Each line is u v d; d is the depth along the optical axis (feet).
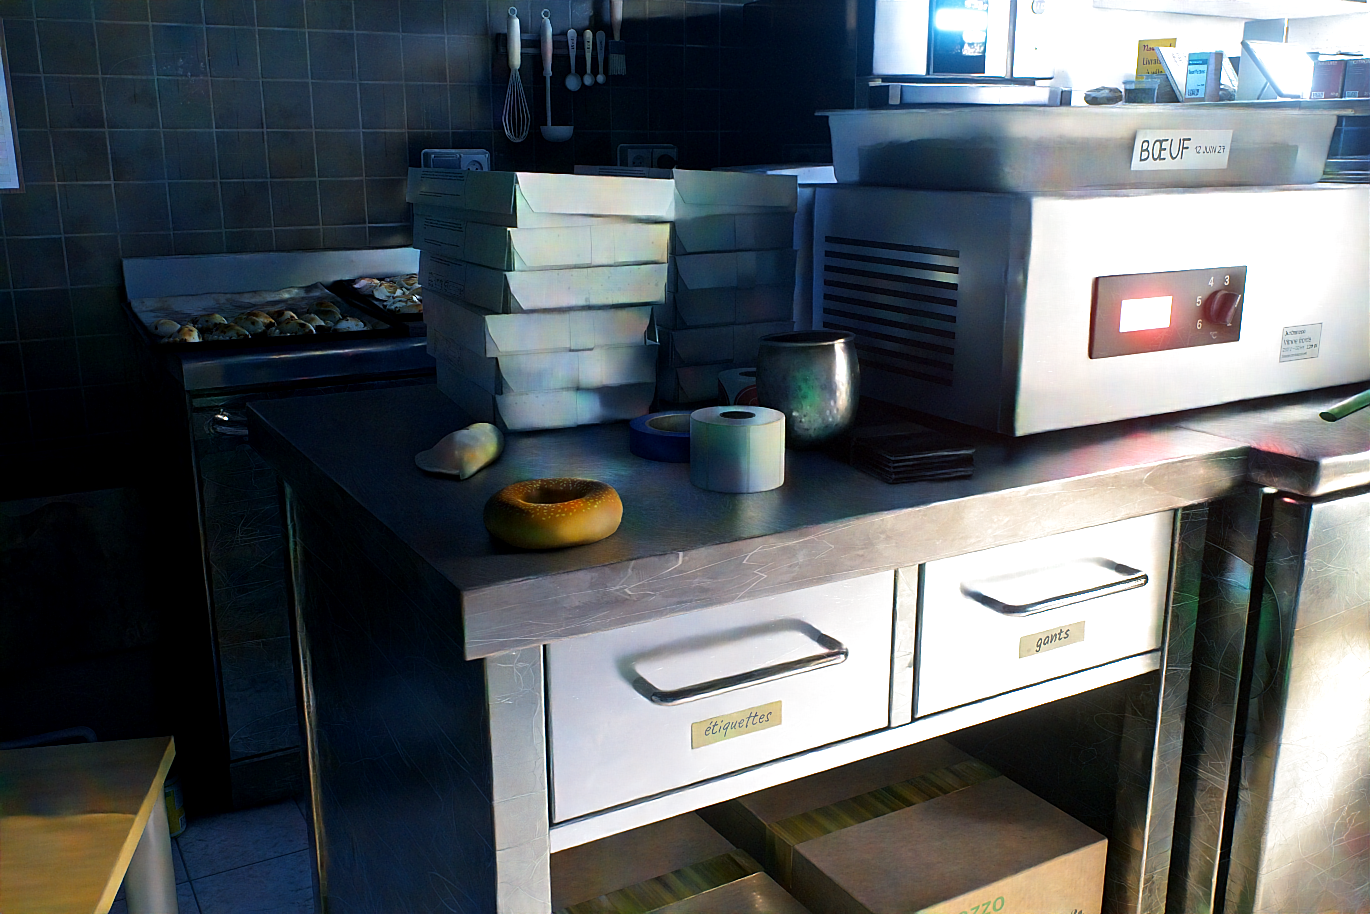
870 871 4.141
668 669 3.116
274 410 4.471
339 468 3.684
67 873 2.679
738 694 3.247
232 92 8.393
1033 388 3.871
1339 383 4.676
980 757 5.111
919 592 3.510
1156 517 3.943
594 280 4.006
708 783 3.271
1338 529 3.953
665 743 3.162
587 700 3.015
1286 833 4.195
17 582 6.975
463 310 4.131
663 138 10.078
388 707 3.727
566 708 2.990
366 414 4.406
